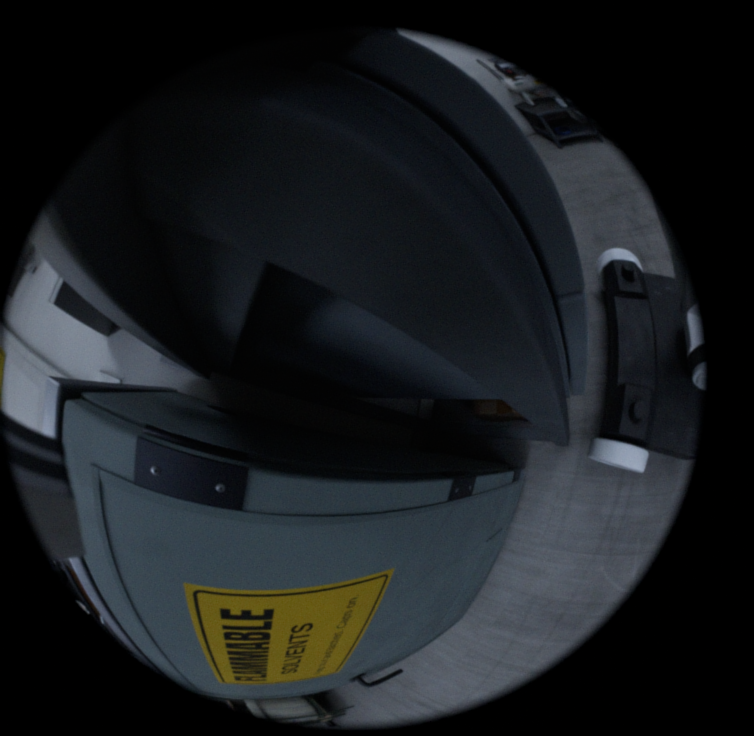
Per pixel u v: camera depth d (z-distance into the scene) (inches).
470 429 22.79
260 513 4.40
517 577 13.33
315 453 8.28
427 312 2.18
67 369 8.68
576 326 3.21
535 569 12.12
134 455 2.96
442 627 10.37
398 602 6.86
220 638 2.49
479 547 11.58
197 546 3.38
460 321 2.15
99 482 2.17
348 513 5.77
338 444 13.82
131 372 14.14
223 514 3.90
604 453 8.80
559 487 15.12
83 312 7.24
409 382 12.00
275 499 4.70
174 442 3.81
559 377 4.07
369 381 14.14
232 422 9.97
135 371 14.42
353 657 5.06
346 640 5.07
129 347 14.00
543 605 7.52
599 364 14.34
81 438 2.06
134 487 2.77
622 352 8.54
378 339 7.32
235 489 4.14
